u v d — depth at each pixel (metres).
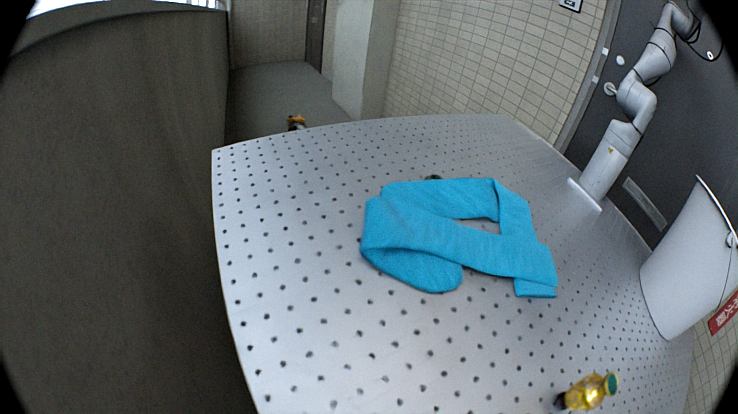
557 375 0.192
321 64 2.967
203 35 0.900
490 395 0.183
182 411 0.197
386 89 1.848
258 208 0.319
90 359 0.087
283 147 0.416
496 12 0.808
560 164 0.566
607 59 0.472
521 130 0.677
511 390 0.185
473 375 0.198
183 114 0.593
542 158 0.560
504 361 0.208
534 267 0.279
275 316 0.220
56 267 0.079
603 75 0.519
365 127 0.500
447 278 0.265
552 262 0.290
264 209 0.312
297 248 0.278
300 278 0.253
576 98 0.672
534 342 0.223
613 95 0.513
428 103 1.479
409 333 0.226
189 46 0.632
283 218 0.306
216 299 0.599
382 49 1.581
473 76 1.099
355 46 1.666
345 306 0.239
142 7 0.190
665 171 0.392
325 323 0.235
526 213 0.354
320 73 3.060
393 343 0.225
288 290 0.241
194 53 0.727
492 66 0.973
